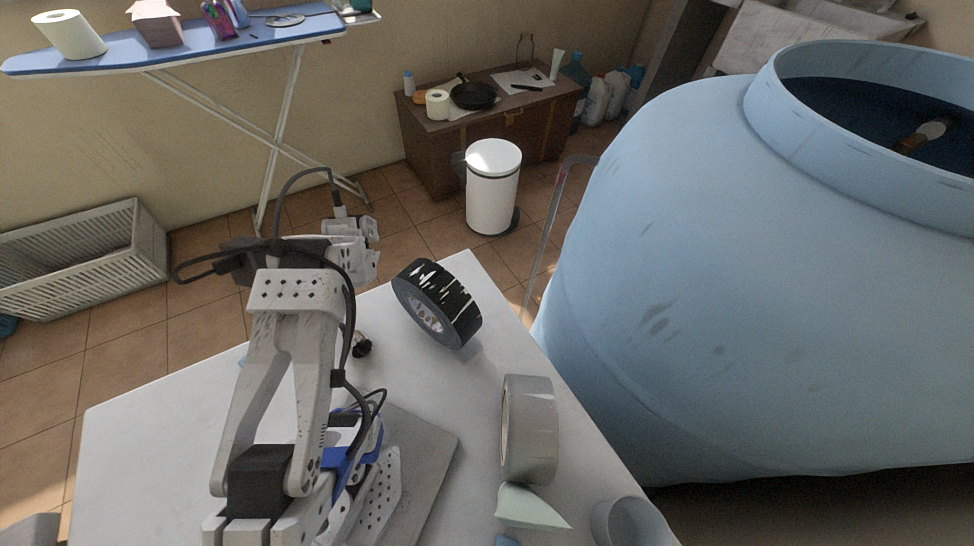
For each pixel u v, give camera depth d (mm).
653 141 412
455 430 422
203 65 1342
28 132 1238
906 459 318
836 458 358
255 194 1836
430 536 359
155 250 1537
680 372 391
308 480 182
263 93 1512
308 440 183
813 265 287
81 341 1376
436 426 415
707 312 333
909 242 273
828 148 296
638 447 590
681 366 384
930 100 420
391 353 482
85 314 1450
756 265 301
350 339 222
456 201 1911
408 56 1705
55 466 1110
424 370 468
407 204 1892
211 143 1555
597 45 2255
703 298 332
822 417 309
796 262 291
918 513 383
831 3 1461
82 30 959
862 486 480
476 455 405
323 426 199
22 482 1082
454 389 452
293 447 191
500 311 526
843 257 282
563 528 247
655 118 442
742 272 305
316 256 219
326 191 1951
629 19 2228
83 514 367
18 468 1105
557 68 1778
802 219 301
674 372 399
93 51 992
